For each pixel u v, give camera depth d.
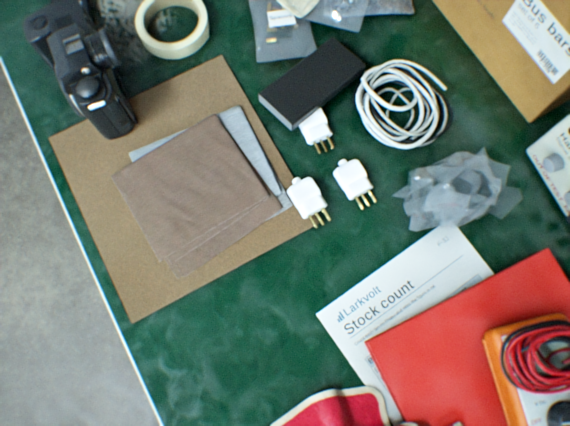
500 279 0.587
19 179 1.485
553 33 0.544
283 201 0.629
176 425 0.567
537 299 0.581
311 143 0.653
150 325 0.597
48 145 0.657
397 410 0.573
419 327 0.572
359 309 0.603
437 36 0.703
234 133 0.653
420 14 0.713
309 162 0.652
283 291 0.608
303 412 0.570
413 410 0.548
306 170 0.649
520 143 0.661
